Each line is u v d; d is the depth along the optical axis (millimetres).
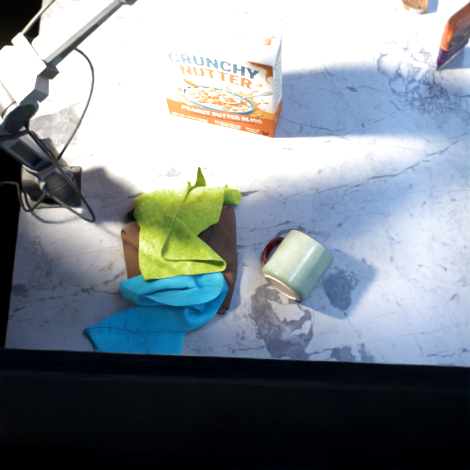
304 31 1967
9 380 972
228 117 1867
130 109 1938
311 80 1938
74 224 1878
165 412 1167
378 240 1843
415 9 1950
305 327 1804
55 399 1098
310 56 1952
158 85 1949
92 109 1942
